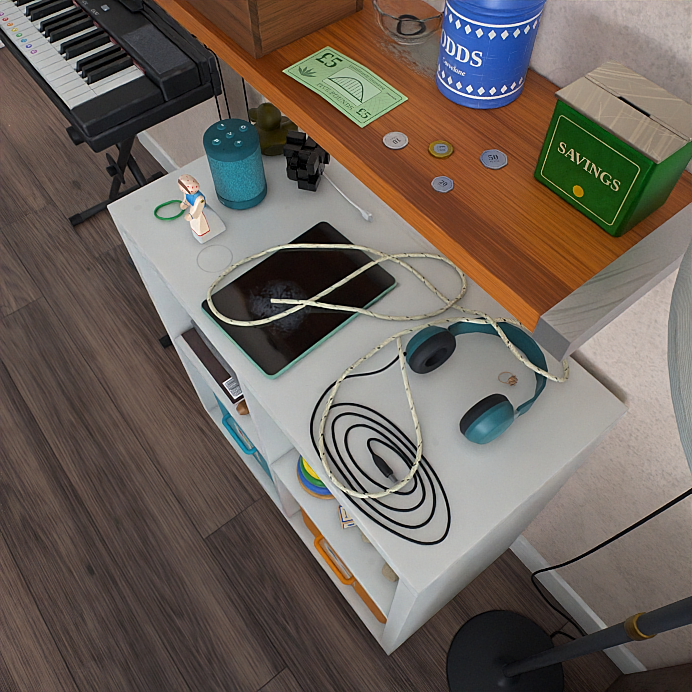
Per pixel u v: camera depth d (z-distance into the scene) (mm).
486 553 1010
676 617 592
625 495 966
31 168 2169
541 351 824
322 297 898
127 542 1492
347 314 882
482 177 571
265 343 859
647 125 471
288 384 836
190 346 1300
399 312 894
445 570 709
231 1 640
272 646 1369
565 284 506
